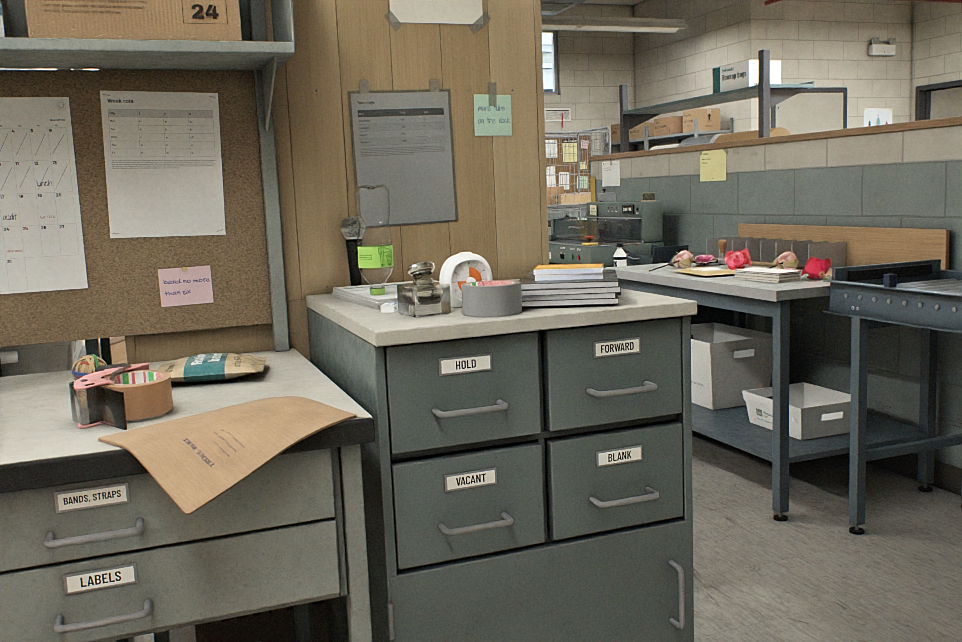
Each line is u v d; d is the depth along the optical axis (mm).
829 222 3806
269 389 1524
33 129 1697
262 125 1832
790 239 3980
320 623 2085
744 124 9632
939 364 3341
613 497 1580
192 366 1579
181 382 1616
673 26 9618
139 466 1191
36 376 1734
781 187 4068
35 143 1700
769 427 3463
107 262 1768
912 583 2611
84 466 1167
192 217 1813
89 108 1727
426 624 1481
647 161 5100
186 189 1803
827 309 3863
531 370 1497
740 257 3734
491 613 1521
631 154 5232
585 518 1565
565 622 1573
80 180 1735
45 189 1715
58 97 1706
